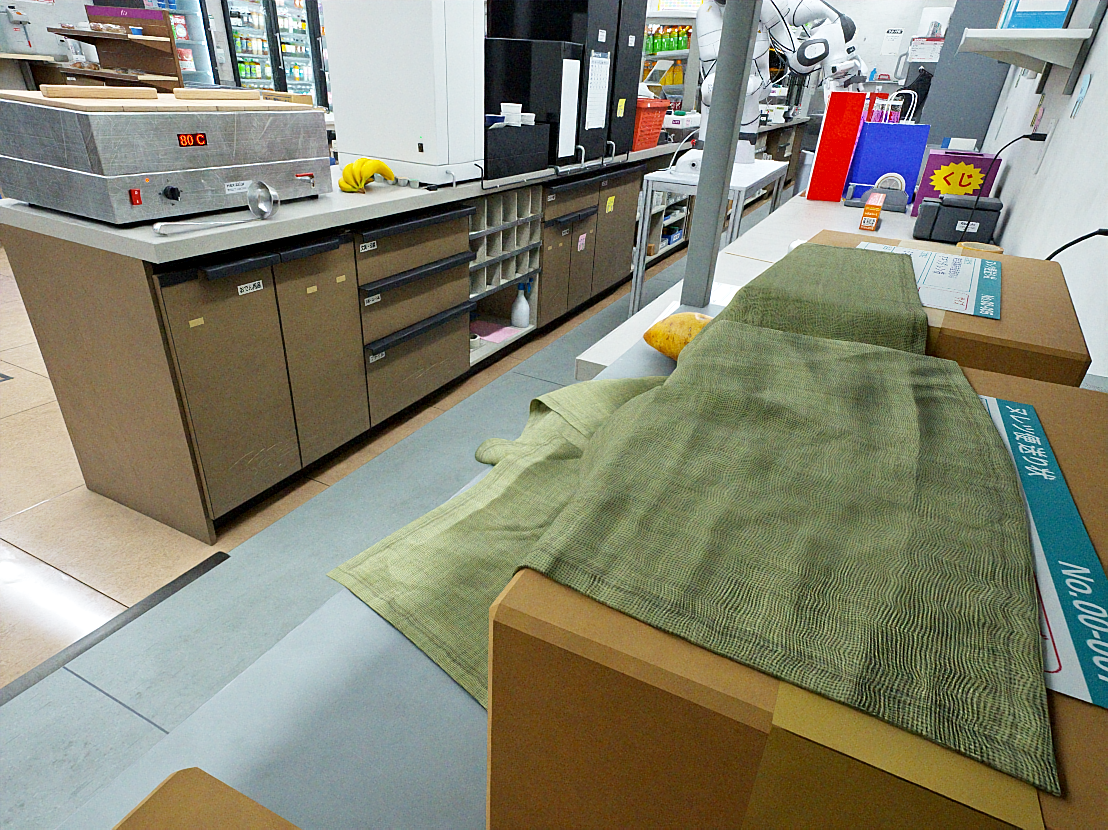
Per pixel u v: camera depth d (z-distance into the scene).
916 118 4.550
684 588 0.173
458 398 2.586
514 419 2.455
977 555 0.192
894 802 0.134
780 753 0.142
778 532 0.196
